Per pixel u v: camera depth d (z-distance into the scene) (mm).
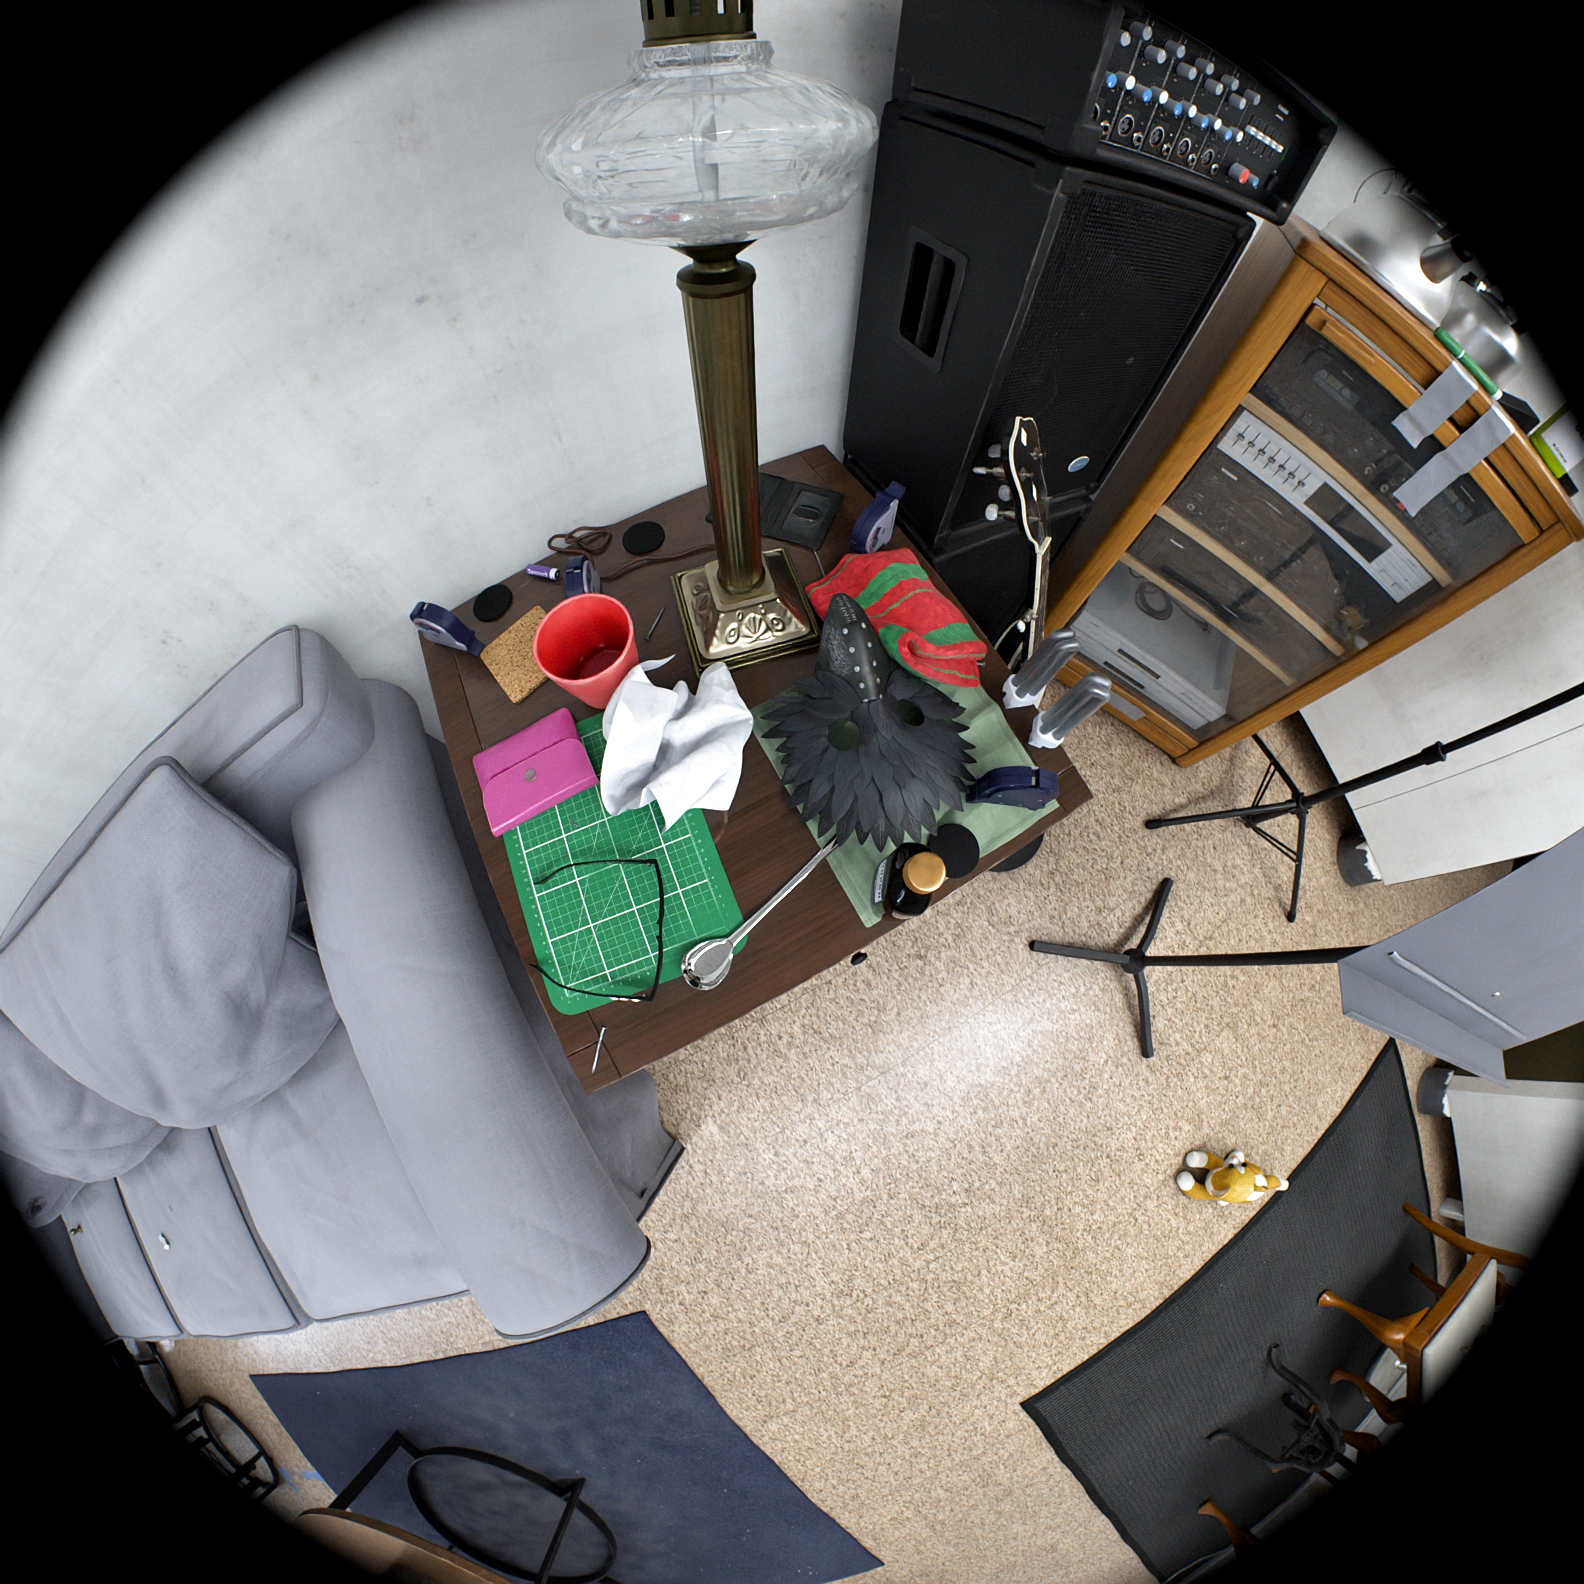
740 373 299
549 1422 727
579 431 542
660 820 546
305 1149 518
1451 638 622
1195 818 1075
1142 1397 734
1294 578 644
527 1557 528
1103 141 186
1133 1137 961
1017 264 312
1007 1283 873
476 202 249
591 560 631
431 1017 487
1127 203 250
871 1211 929
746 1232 913
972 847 541
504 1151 455
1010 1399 772
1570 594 314
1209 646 1041
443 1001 502
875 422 642
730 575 518
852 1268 892
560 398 488
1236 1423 650
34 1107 249
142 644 355
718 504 423
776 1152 964
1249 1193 748
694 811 549
